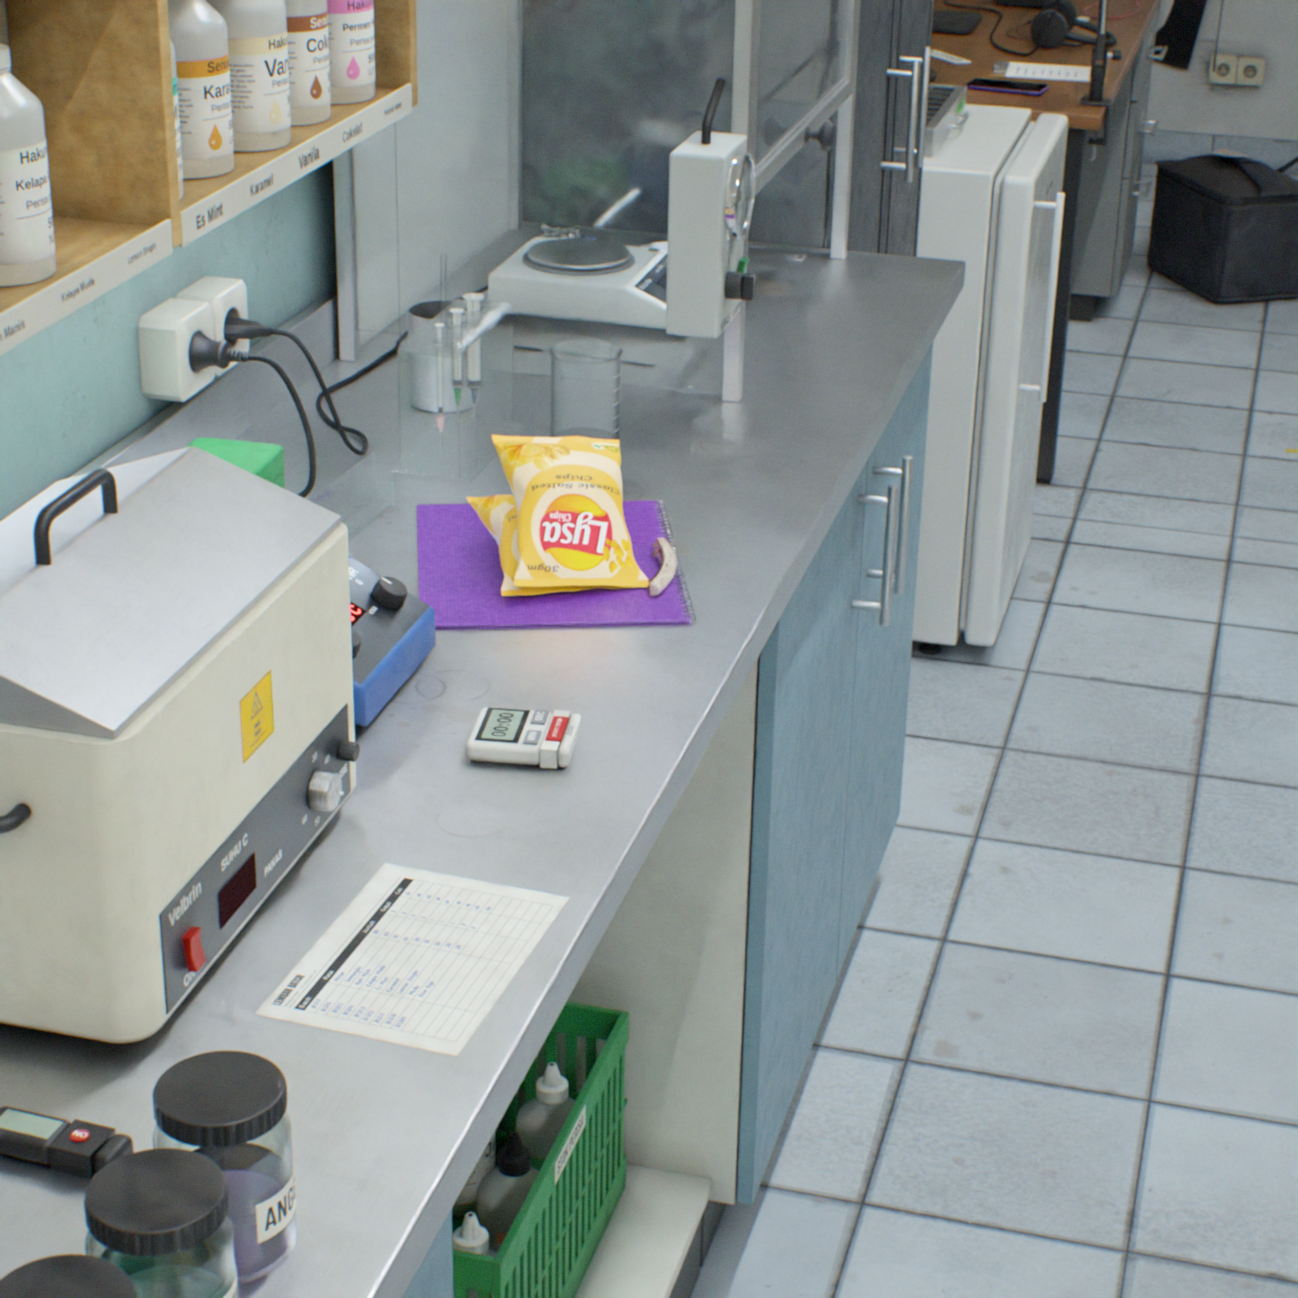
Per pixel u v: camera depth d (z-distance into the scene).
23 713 1.392
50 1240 1.317
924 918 3.386
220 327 2.339
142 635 1.470
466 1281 2.176
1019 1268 2.709
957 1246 2.741
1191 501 4.864
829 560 2.588
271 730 1.585
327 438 2.468
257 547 1.606
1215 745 3.887
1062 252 4.738
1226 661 4.177
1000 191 3.808
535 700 1.930
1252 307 6.092
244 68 2.180
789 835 2.563
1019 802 3.700
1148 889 3.470
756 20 2.448
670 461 2.427
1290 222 6.059
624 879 1.714
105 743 1.379
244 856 1.566
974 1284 2.682
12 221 1.796
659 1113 2.618
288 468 2.389
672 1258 2.511
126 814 1.402
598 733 1.880
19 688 1.385
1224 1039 3.128
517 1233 2.200
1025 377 4.044
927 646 4.182
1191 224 6.142
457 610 2.078
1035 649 4.207
